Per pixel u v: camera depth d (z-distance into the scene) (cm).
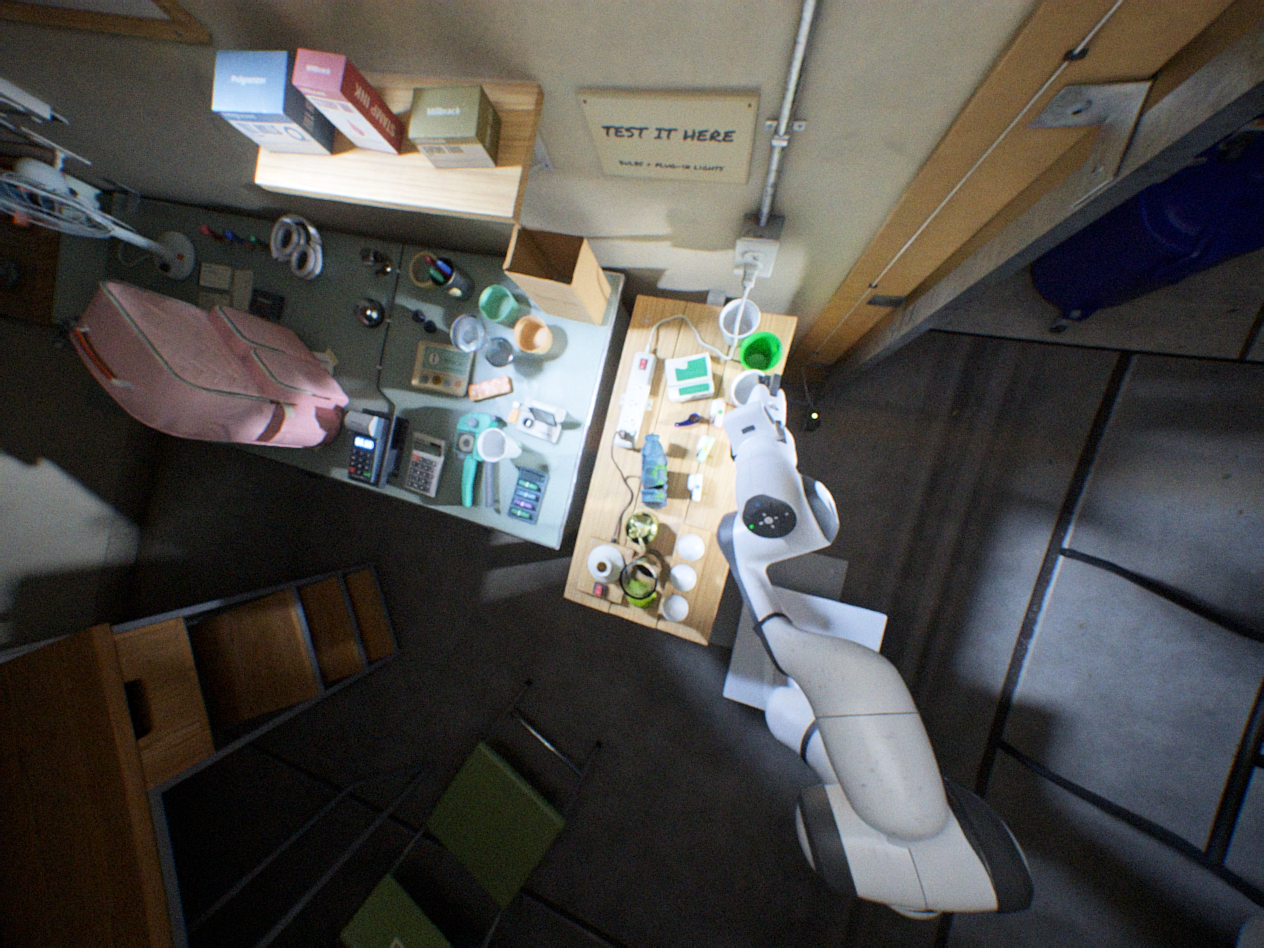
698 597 103.2
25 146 134.8
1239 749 98.6
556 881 192.2
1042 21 38.4
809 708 80.6
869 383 158.9
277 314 131.5
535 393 111.6
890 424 157.3
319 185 66.8
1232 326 136.1
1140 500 140.8
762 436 64.7
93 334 93.5
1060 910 147.6
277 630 171.1
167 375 89.7
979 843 46.5
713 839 174.7
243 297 136.3
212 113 86.8
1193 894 140.1
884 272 77.0
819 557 162.5
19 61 90.3
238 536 239.0
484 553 200.5
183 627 138.0
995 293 149.5
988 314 150.0
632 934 183.6
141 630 129.5
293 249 126.5
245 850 237.6
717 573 102.0
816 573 162.8
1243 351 136.0
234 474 239.5
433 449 116.8
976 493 151.0
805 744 77.1
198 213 140.6
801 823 54.5
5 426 204.6
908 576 156.3
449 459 118.4
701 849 176.0
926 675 155.3
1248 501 135.4
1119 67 40.8
